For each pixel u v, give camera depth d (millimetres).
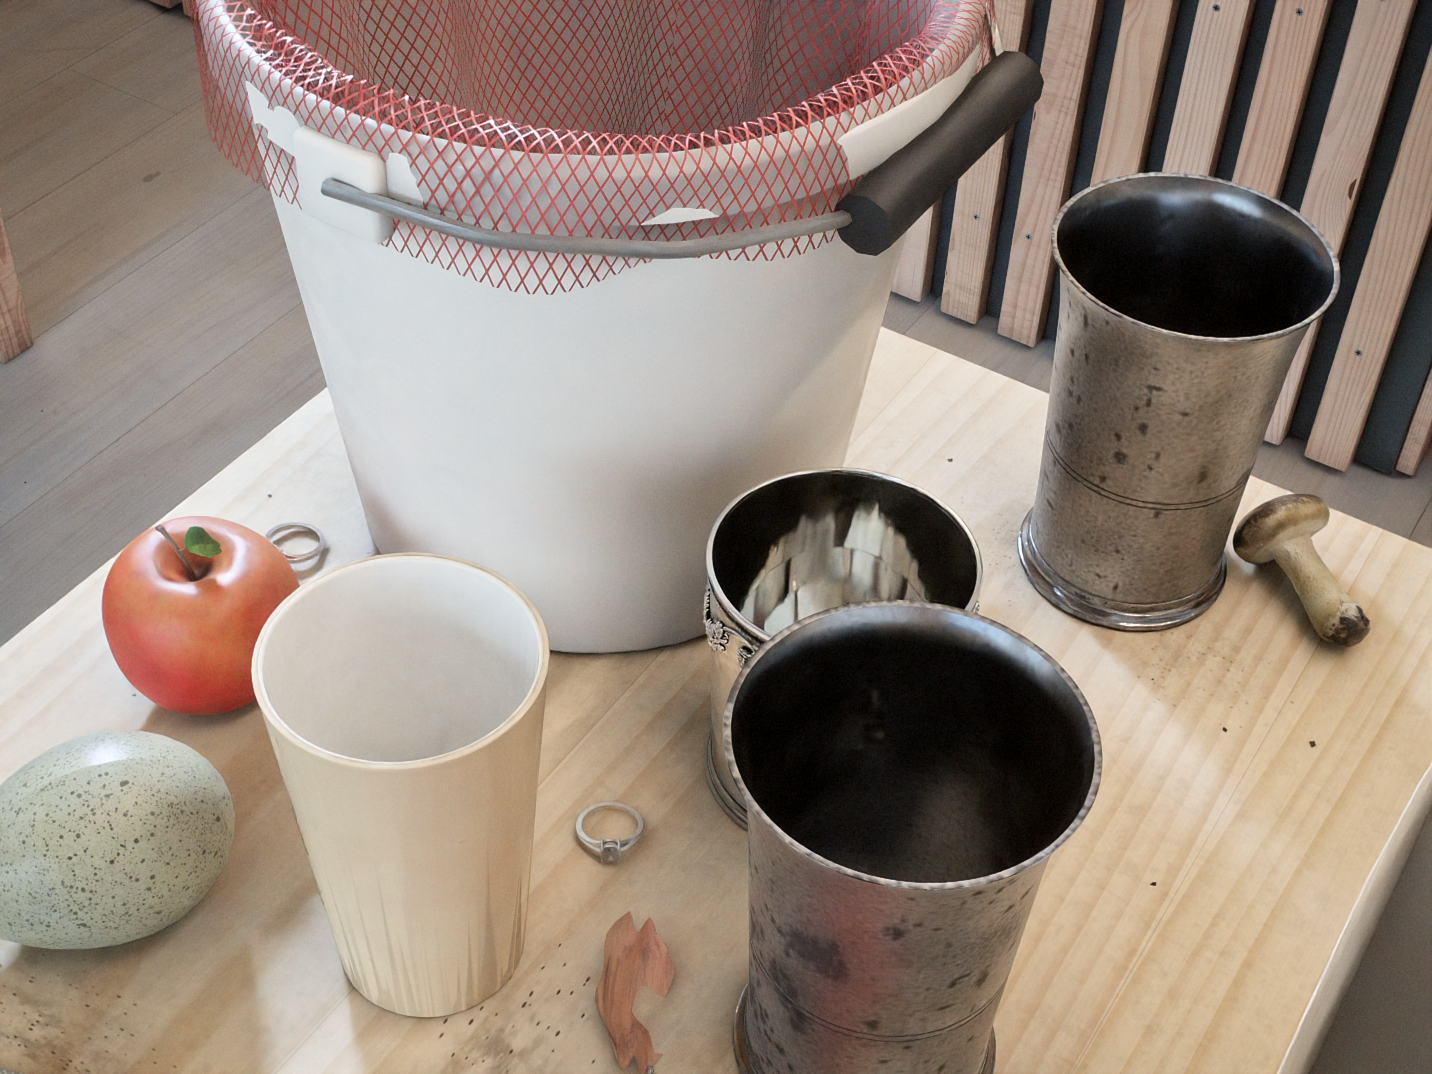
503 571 623
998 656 489
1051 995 564
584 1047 546
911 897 438
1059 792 474
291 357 2029
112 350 2027
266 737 623
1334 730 641
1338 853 604
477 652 527
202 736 622
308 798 483
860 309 587
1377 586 690
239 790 607
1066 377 625
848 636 493
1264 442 1986
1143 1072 547
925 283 2103
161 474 1894
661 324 537
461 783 473
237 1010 551
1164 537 642
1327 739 638
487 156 489
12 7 2526
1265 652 665
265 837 594
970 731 505
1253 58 1766
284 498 703
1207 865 599
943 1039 493
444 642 529
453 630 525
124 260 2140
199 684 596
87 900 528
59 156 2282
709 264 525
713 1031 551
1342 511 1916
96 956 562
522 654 511
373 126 497
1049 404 649
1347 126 1725
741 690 471
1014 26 1850
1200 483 626
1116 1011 561
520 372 550
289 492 705
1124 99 1832
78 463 1901
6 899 529
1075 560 663
